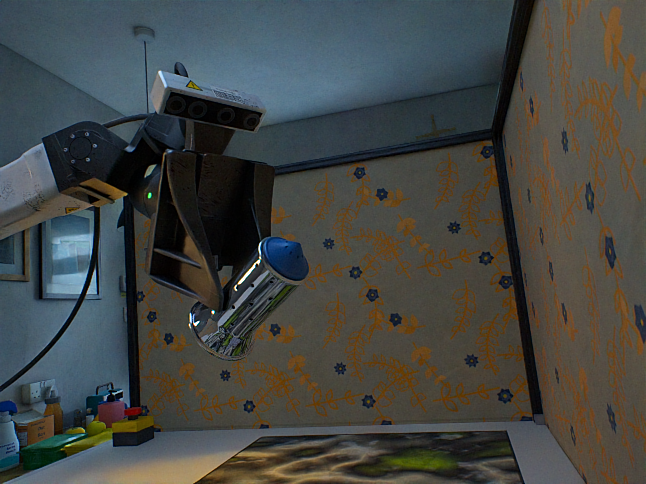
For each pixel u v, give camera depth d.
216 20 2.268
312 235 1.230
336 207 1.222
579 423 0.678
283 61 2.685
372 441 0.996
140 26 2.263
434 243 1.147
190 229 0.350
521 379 1.065
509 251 1.083
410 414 1.118
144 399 1.304
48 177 0.456
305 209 1.243
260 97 3.096
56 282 2.434
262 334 1.236
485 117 3.189
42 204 0.465
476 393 1.086
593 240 0.495
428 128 3.270
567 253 0.616
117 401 2.176
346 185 1.221
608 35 0.383
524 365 1.066
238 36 2.411
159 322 1.318
